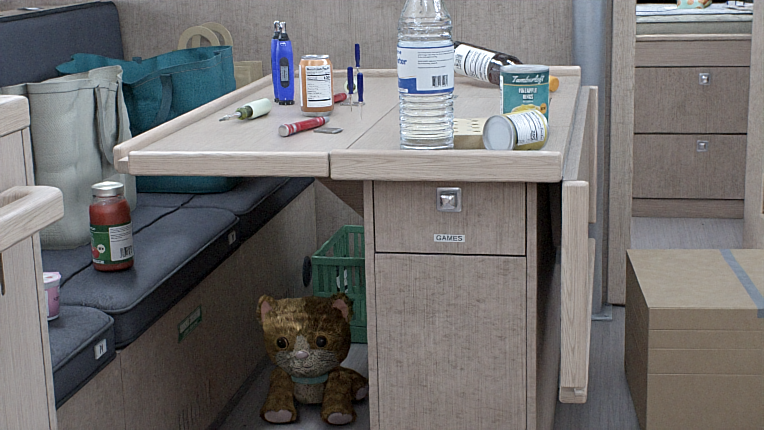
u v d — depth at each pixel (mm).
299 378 2758
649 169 4463
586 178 2635
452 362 2026
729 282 2659
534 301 1975
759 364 2511
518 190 1937
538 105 2103
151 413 2331
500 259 1969
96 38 3376
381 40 3448
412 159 1895
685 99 4382
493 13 3374
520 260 1964
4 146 1237
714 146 4402
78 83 2463
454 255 1983
